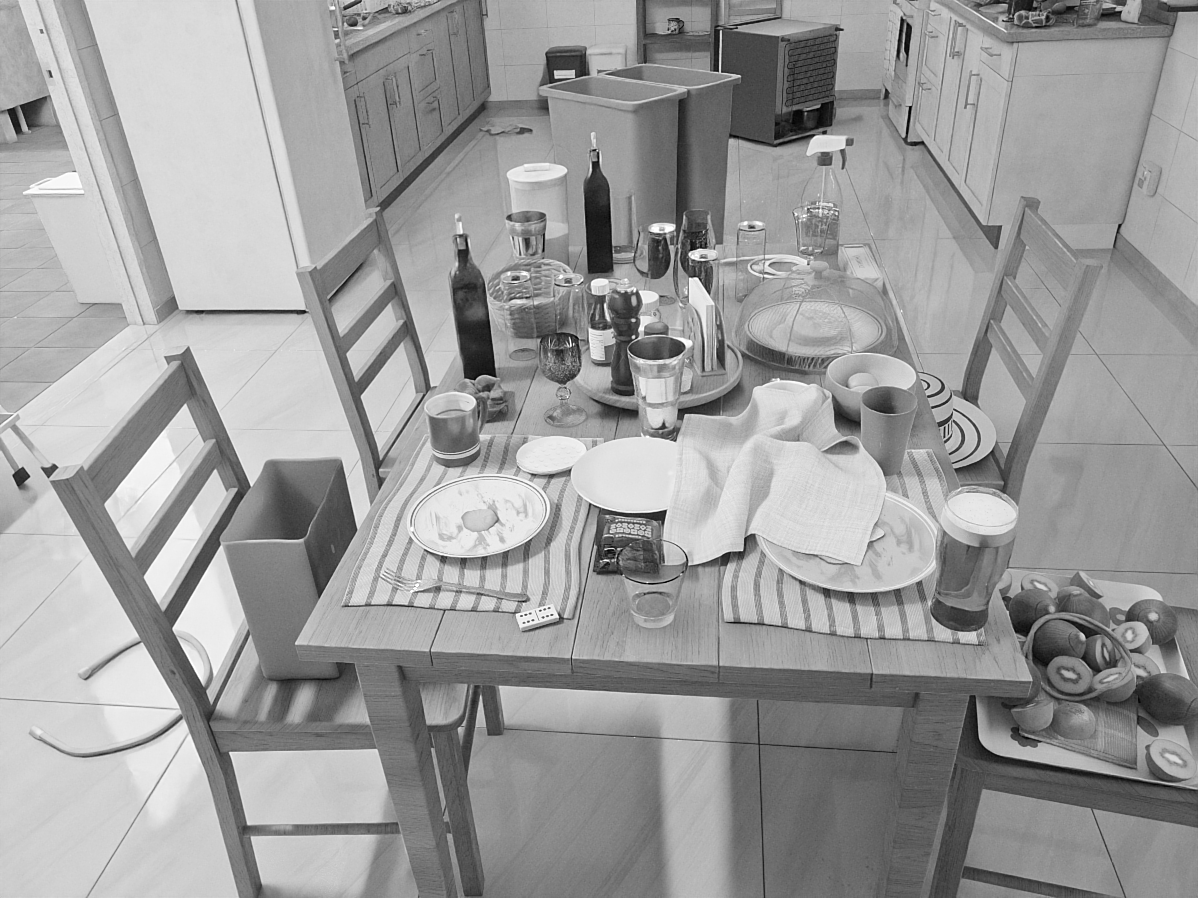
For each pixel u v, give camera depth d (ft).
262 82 11.267
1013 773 4.234
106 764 6.403
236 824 5.116
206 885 5.578
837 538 4.052
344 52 13.008
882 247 14.000
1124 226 13.247
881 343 5.713
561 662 3.588
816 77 18.871
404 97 17.306
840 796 5.866
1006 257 6.511
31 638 7.550
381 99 16.146
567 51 22.023
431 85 18.805
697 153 11.038
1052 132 12.749
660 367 4.540
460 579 3.994
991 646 3.499
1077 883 5.292
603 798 5.949
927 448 4.682
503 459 4.798
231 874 5.632
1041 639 4.614
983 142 13.669
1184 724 4.343
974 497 3.438
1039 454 9.030
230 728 4.716
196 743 4.772
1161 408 9.632
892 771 6.005
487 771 6.178
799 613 3.693
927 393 6.373
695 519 4.236
